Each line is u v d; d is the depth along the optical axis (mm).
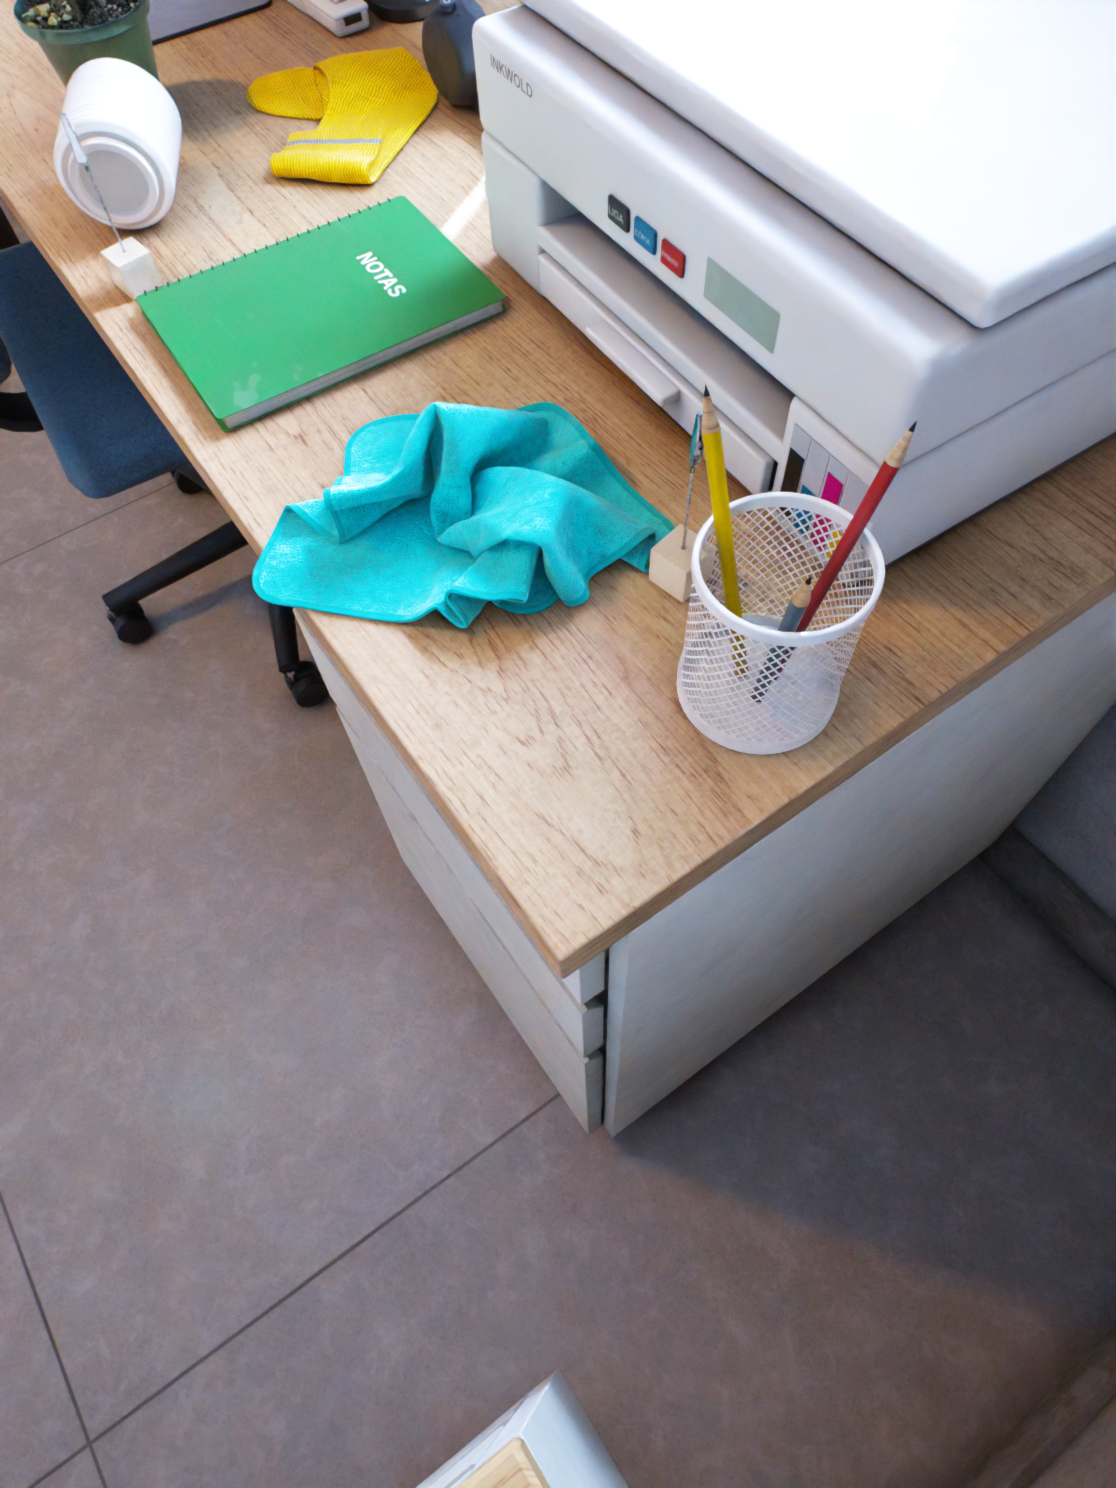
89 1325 1007
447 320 634
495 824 459
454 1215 1051
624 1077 776
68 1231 1053
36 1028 1167
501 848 453
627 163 498
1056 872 1138
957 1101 1096
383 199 728
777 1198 1051
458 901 877
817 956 959
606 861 448
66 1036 1161
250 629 1468
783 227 448
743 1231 1035
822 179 433
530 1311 1003
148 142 665
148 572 1403
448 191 731
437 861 846
